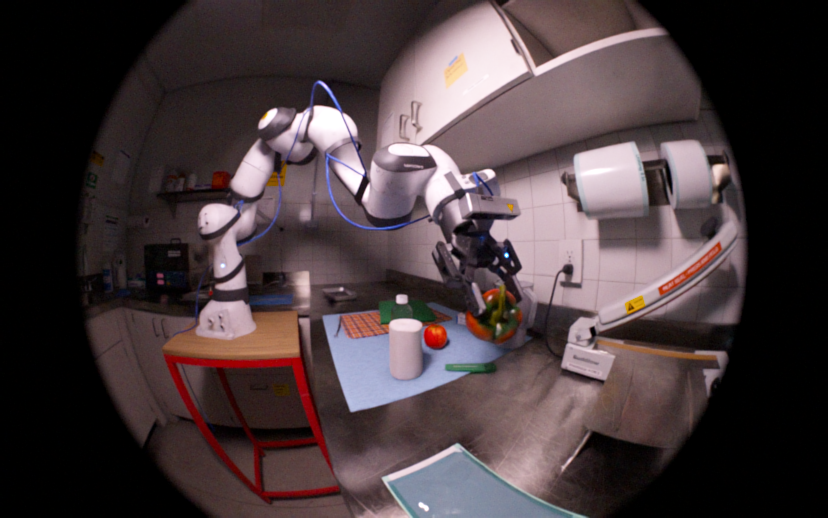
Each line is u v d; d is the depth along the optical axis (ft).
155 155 1.959
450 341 1.749
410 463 0.514
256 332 1.558
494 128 1.409
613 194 0.800
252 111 3.519
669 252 0.646
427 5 2.126
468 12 0.939
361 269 5.141
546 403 0.751
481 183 0.966
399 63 2.277
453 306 2.919
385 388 1.066
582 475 0.212
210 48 1.402
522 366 1.189
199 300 2.095
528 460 0.423
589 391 0.701
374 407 0.882
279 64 3.252
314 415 1.375
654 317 0.721
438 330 1.591
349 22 2.486
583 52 0.424
